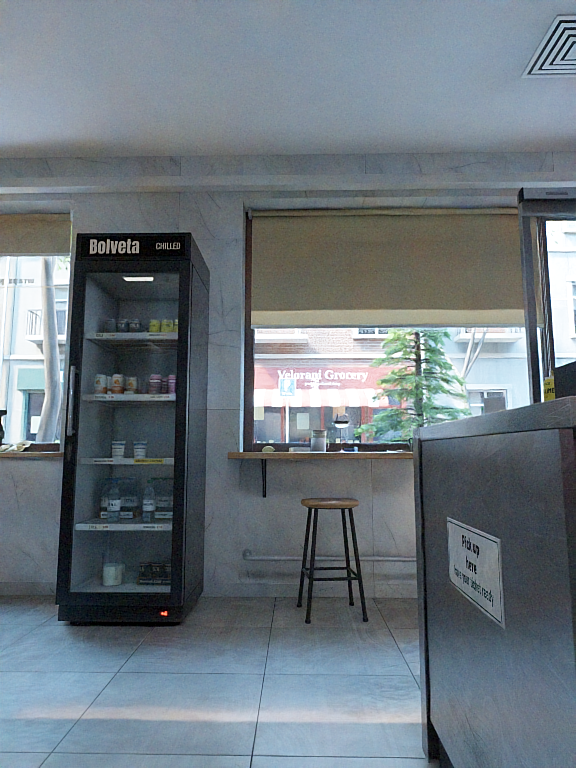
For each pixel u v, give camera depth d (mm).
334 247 3617
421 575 1534
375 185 3432
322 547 3196
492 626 1001
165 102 3014
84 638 2446
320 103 3021
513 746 905
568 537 726
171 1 2340
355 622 2683
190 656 2231
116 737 1595
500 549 955
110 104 3032
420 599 1548
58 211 3693
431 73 2782
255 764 1457
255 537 3213
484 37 2541
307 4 2355
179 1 2340
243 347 3522
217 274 3438
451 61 2696
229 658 2210
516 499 890
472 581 1105
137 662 2166
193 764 1457
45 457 3307
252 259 3618
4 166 3573
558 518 747
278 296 3576
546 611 784
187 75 2798
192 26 2477
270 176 3429
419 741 1575
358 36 2535
